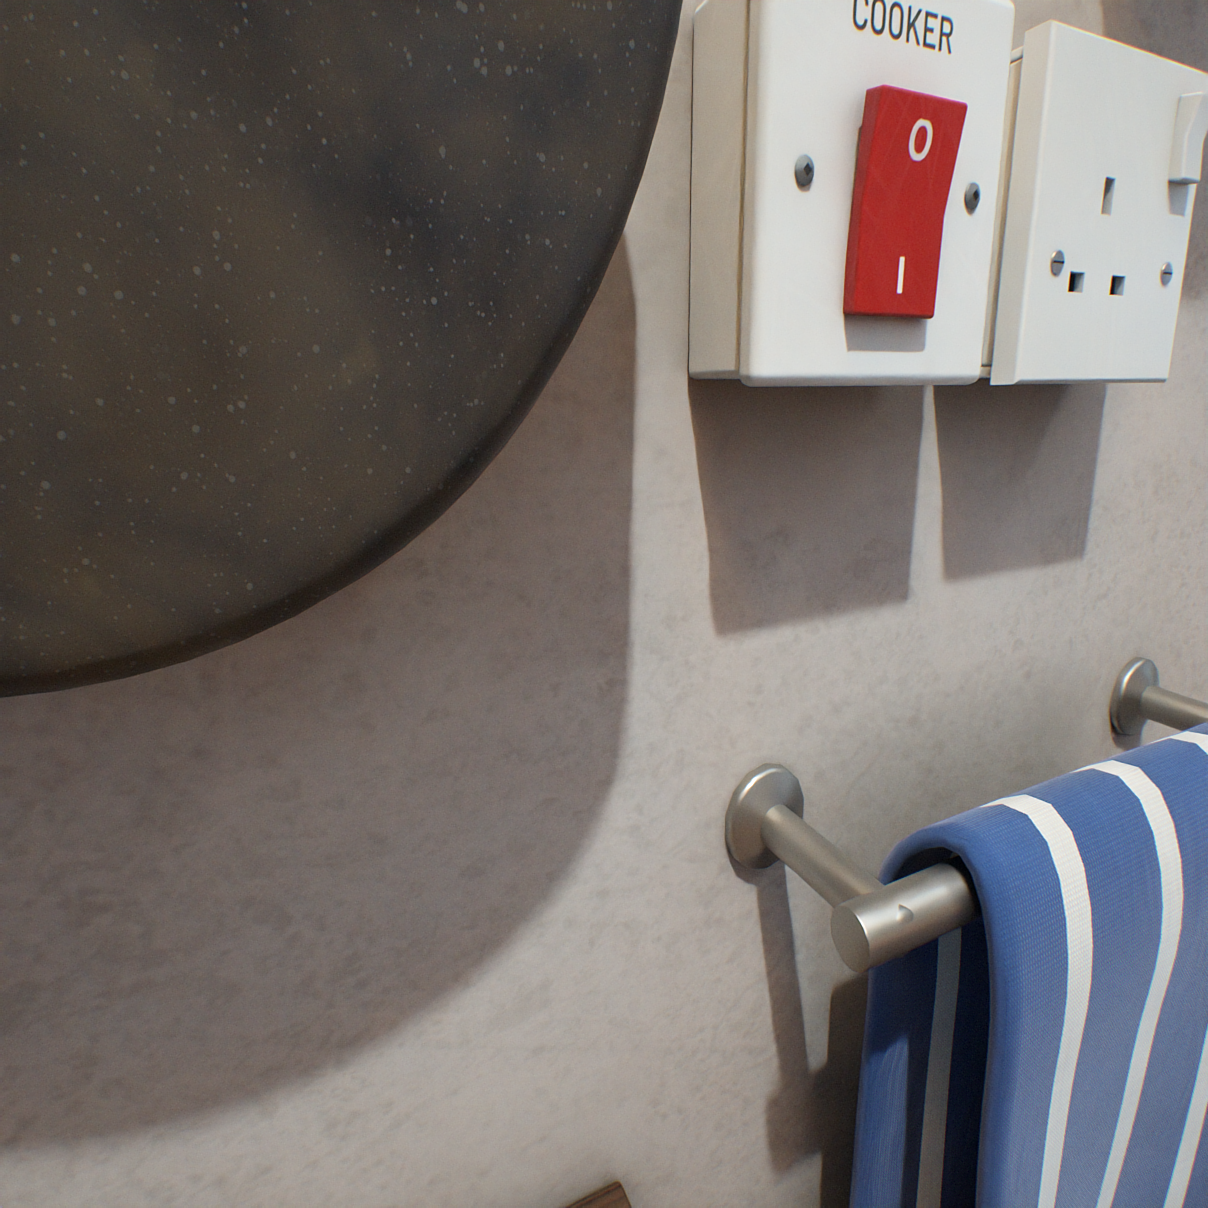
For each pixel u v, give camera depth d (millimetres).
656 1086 258
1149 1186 277
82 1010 170
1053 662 316
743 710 243
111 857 167
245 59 88
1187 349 316
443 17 96
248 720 175
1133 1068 247
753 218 171
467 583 192
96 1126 176
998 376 227
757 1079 282
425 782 198
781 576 239
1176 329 310
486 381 115
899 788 286
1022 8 239
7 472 92
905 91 168
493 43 100
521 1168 238
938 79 183
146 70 85
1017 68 214
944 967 257
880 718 274
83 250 88
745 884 259
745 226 174
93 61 82
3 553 94
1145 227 234
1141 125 224
